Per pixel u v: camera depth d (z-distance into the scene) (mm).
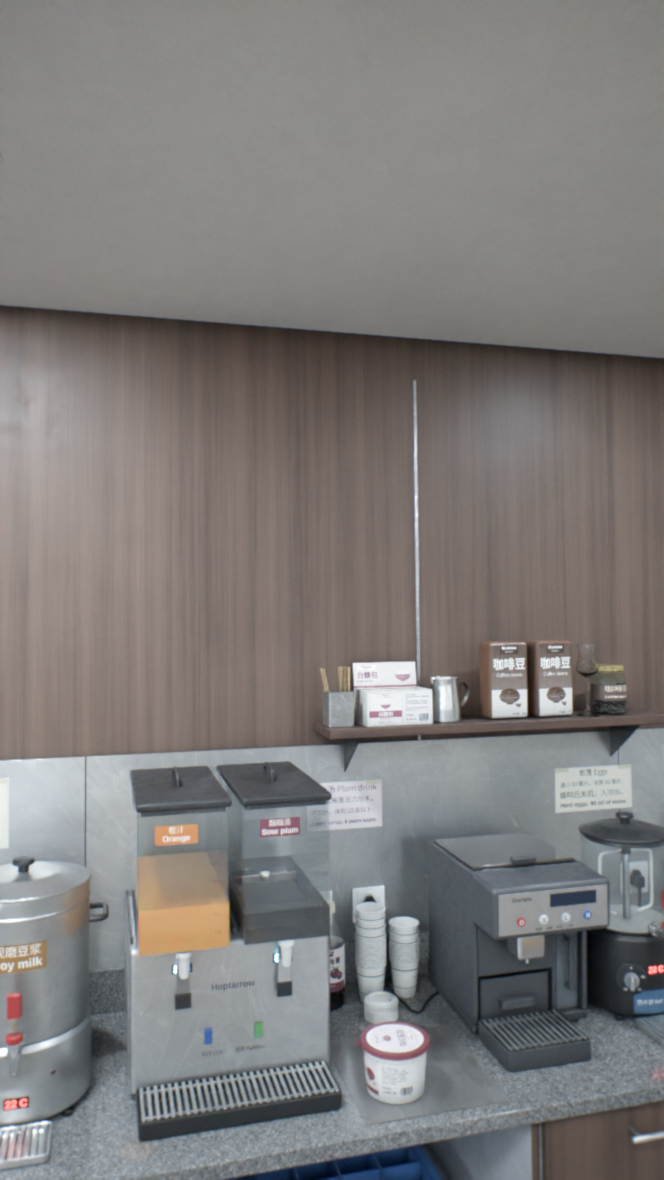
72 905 1621
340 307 2058
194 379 2133
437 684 2140
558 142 1349
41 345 2042
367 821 2195
